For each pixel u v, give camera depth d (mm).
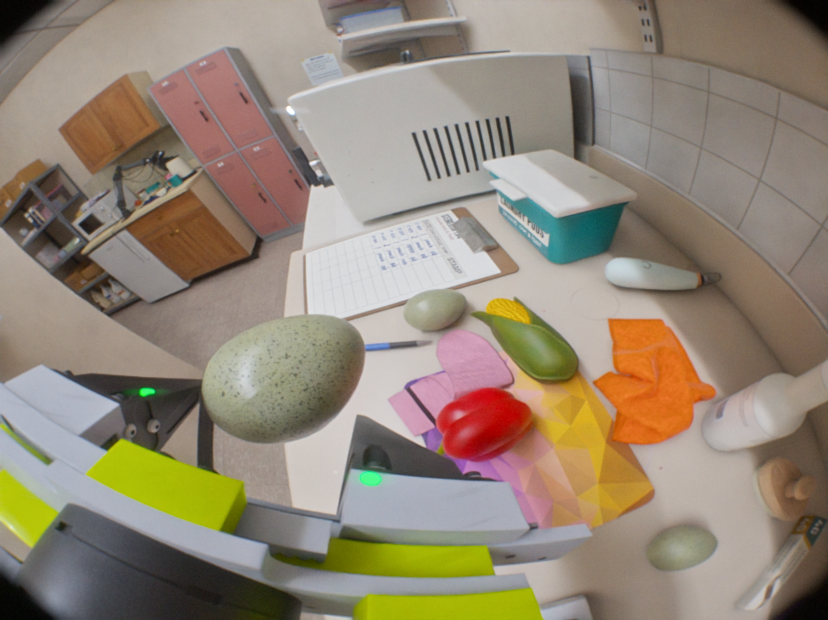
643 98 294
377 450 94
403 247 528
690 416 227
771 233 219
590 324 361
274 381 101
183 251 1969
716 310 320
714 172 265
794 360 212
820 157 98
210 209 1777
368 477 68
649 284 345
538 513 231
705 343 299
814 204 137
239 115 1445
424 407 336
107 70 831
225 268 2313
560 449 272
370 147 468
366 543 52
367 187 539
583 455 261
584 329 359
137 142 1347
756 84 110
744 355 269
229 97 1309
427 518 57
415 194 572
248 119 1490
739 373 258
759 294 262
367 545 52
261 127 1567
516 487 256
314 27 1165
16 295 528
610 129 416
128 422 66
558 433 284
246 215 2136
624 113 356
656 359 282
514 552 60
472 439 237
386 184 541
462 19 511
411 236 544
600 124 432
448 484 71
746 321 294
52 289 710
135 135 1288
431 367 374
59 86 665
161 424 85
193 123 1381
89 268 1942
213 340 1796
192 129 1416
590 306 378
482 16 463
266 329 115
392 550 51
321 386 109
